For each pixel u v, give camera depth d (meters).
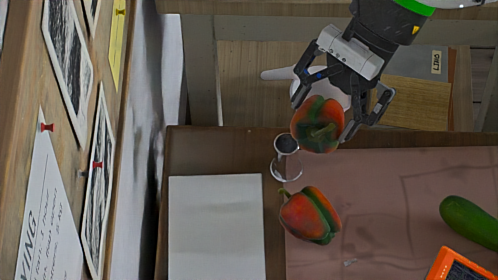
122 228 1.785
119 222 1.752
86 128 1.330
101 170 1.450
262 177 2.050
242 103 2.586
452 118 2.551
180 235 1.993
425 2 1.732
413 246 1.984
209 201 2.021
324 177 2.046
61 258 1.233
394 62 2.605
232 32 2.062
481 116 2.276
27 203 1.069
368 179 2.043
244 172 2.055
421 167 2.051
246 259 1.971
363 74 1.730
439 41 2.061
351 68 1.808
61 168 1.228
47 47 1.143
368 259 1.974
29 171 1.079
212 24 2.029
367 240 1.990
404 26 1.745
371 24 1.745
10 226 1.012
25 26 1.035
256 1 1.925
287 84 2.606
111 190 1.568
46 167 1.147
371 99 2.559
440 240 1.988
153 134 2.146
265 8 1.938
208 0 1.928
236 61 2.636
